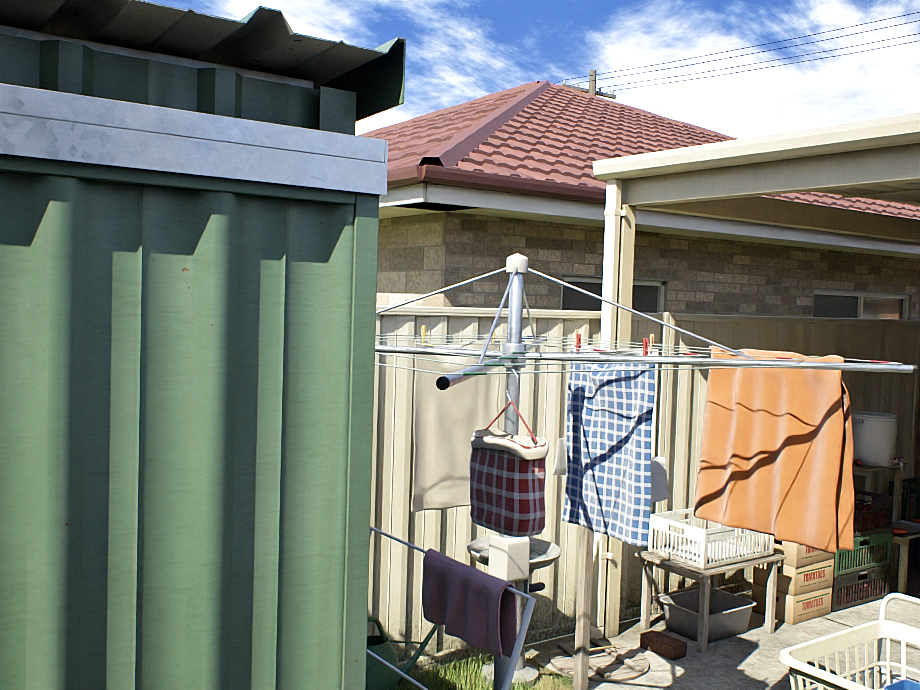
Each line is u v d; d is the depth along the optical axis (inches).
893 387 273.59
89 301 39.90
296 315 45.56
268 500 45.26
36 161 37.65
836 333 254.35
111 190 40.17
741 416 129.78
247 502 44.63
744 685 177.59
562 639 198.84
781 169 165.34
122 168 39.62
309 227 45.69
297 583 46.42
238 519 44.41
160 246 41.53
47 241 38.28
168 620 42.71
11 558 38.69
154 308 41.53
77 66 39.82
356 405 46.90
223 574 43.47
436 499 155.32
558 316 194.83
